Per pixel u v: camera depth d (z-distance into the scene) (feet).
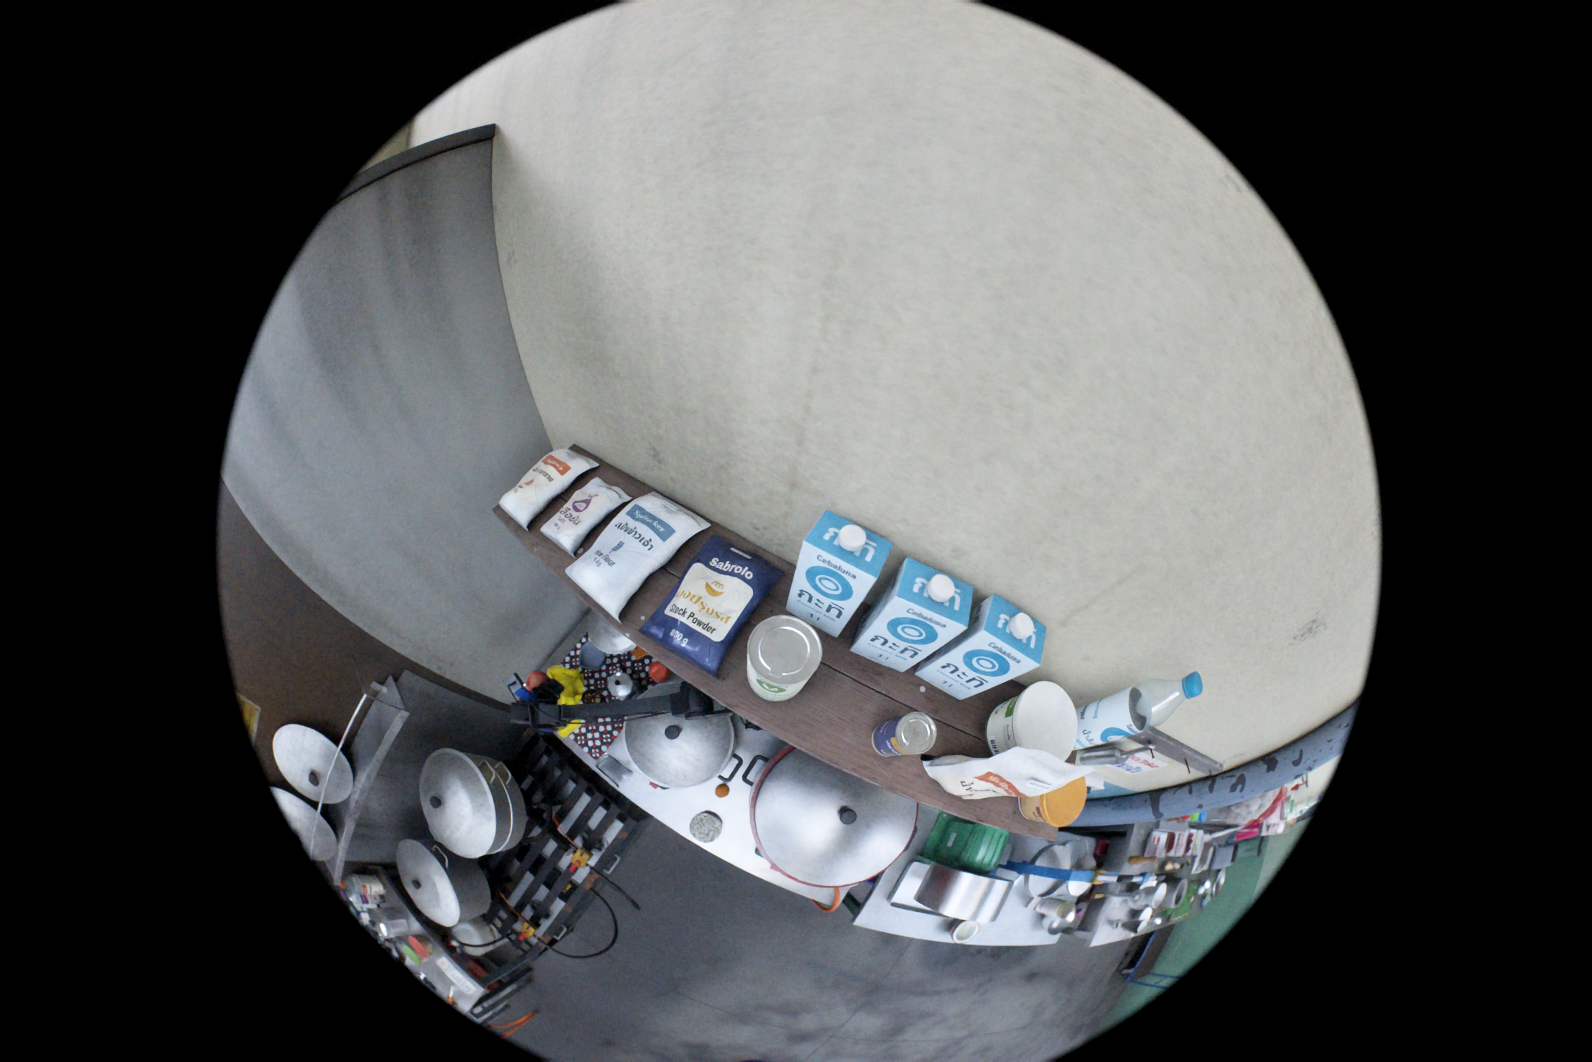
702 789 3.086
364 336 0.562
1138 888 1.353
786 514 1.645
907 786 1.269
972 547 1.221
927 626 1.215
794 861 1.925
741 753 3.410
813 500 1.485
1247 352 0.223
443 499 1.721
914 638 1.315
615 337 1.308
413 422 1.230
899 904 2.372
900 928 2.157
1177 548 0.698
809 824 2.076
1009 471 0.938
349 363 0.545
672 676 3.818
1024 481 0.930
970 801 1.225
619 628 1.532
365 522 1.069
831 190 0.571
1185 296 0.288
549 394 1.979
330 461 0.657
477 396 1.650
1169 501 0.645
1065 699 1.275
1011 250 0.504
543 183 0.677
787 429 1.274
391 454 1.146
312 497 0.563
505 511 1.809
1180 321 0.342
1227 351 0.277
